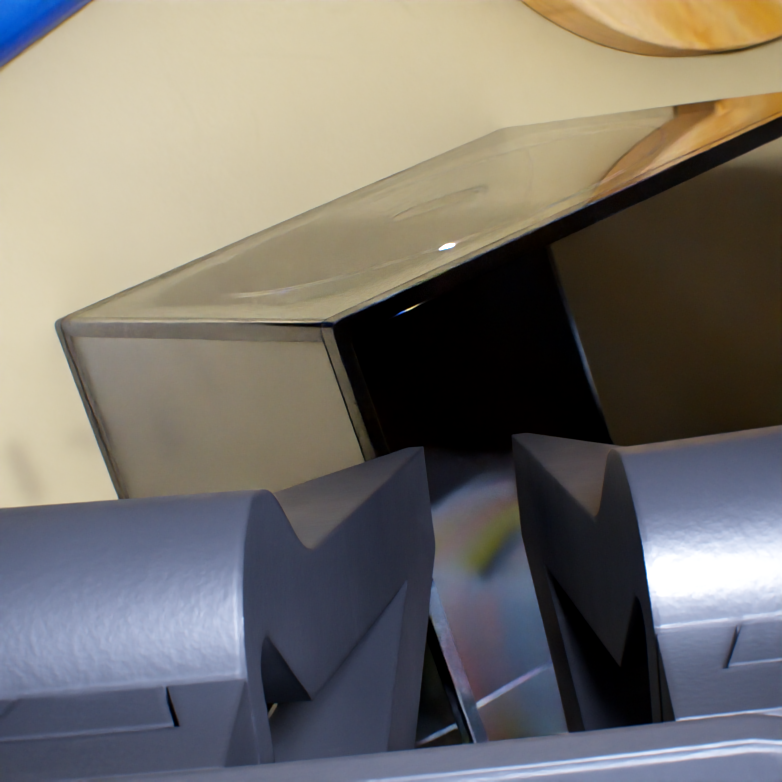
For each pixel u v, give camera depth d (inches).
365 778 3.23
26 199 10.52
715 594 4.75
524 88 12.03
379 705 6.69
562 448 7.14
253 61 11.15
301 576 5.50
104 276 10.75
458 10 11.79
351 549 6.21
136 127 10.81
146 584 4.89
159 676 4.84
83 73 10.65
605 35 12.01
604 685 6.62
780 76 13.01
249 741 4.78
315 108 11.34
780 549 4.76
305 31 11.30
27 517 5.10
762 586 4.75
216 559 4.90
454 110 11.79
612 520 5.25
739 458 4.91
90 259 10.71
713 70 12.73
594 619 5.89
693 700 4.39
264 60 11.18
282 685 5.40
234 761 4.53
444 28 11.75
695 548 4.78
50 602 4.89
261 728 4.92
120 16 10.75
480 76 11.87
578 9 11.72
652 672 4.87
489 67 11.90
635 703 6.54
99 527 5.02
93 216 10.71
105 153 10.73
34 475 10.58
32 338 10.56
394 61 11.59
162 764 4.43
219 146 11.06
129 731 4.61
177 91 10.93
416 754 3.29
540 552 7.20
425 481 7.74
